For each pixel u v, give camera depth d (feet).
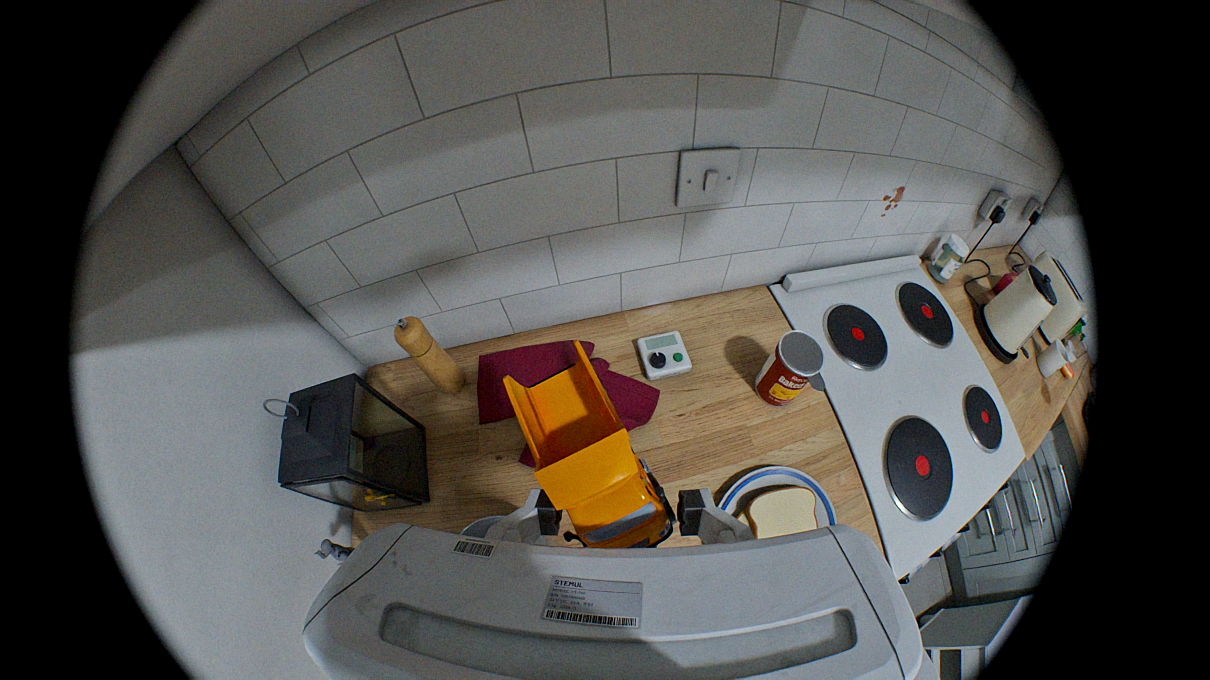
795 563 0.281
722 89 0.990
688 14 0.749
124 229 0.387
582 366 0.591
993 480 1.011
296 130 0.786
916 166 1.262
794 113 1.067
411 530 0.370
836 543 0.290
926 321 1.684
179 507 0.520
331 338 1.696
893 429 1.373
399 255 1.383
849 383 1.585
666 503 0.505
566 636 0.240
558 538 1.382
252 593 0.677
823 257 1.890
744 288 2.038
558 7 0.709
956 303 1.756
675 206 1.446
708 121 1.104
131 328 0.450
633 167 1.254
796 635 0.202
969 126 0.938
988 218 1.490
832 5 0.636
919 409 1.406
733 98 1.021
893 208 1.553
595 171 1.247
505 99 0.944
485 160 1.121
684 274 1.845
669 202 1.424
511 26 0.738
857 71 0.857
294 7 0.248
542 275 1.675
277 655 0.616
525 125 1.039
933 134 1.055
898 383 1.522
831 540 0.297
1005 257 1.970
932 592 2.407
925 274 1.944
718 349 1.821
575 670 0.208
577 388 0.601
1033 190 1.257
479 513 1.471
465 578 0.302
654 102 1.027
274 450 1.089
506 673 0.202
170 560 0.395
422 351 1.510
